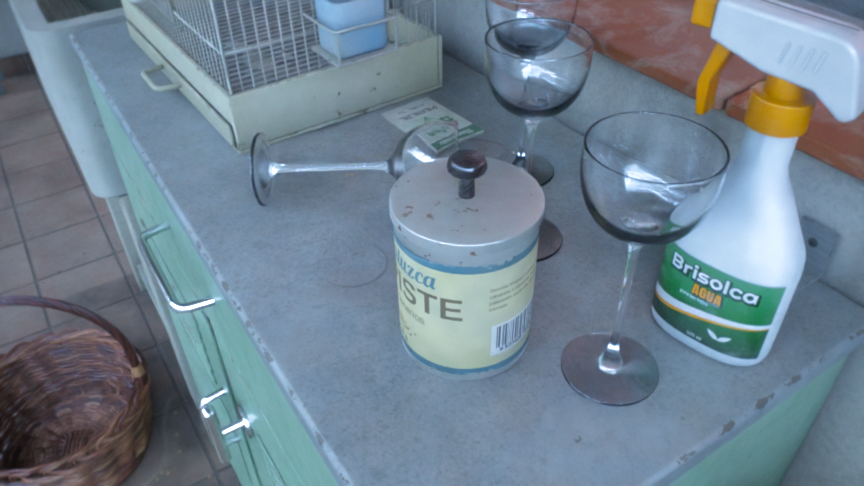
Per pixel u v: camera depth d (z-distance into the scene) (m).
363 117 0.729
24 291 1.774
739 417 0.426
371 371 0.458
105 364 1.466
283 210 0.601
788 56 0.347
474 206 0.401
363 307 0.505
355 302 0.510
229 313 0.577
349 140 0.692
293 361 0.466
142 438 1.346
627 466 0.399
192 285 0.748
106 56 0.863
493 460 0.404
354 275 0.533
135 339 1.638
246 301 0.512
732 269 0.414
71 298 1.751
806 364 0.457
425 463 0.403
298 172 0.648
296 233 0.575
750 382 0.446
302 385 0.450
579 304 0.505
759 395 0.438
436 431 0.420
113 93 0.782
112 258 1.874
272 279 0.531
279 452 0.628
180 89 0.765
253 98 0.649
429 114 0.722
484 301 0.405
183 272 0.791
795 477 0.622
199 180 0.640
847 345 0.474
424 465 0.402
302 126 0.696
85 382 1.492
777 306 0.417
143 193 0.854
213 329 0.727
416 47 0.729
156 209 0.786
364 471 0.399
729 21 0.360
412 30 0.776
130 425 1.265
